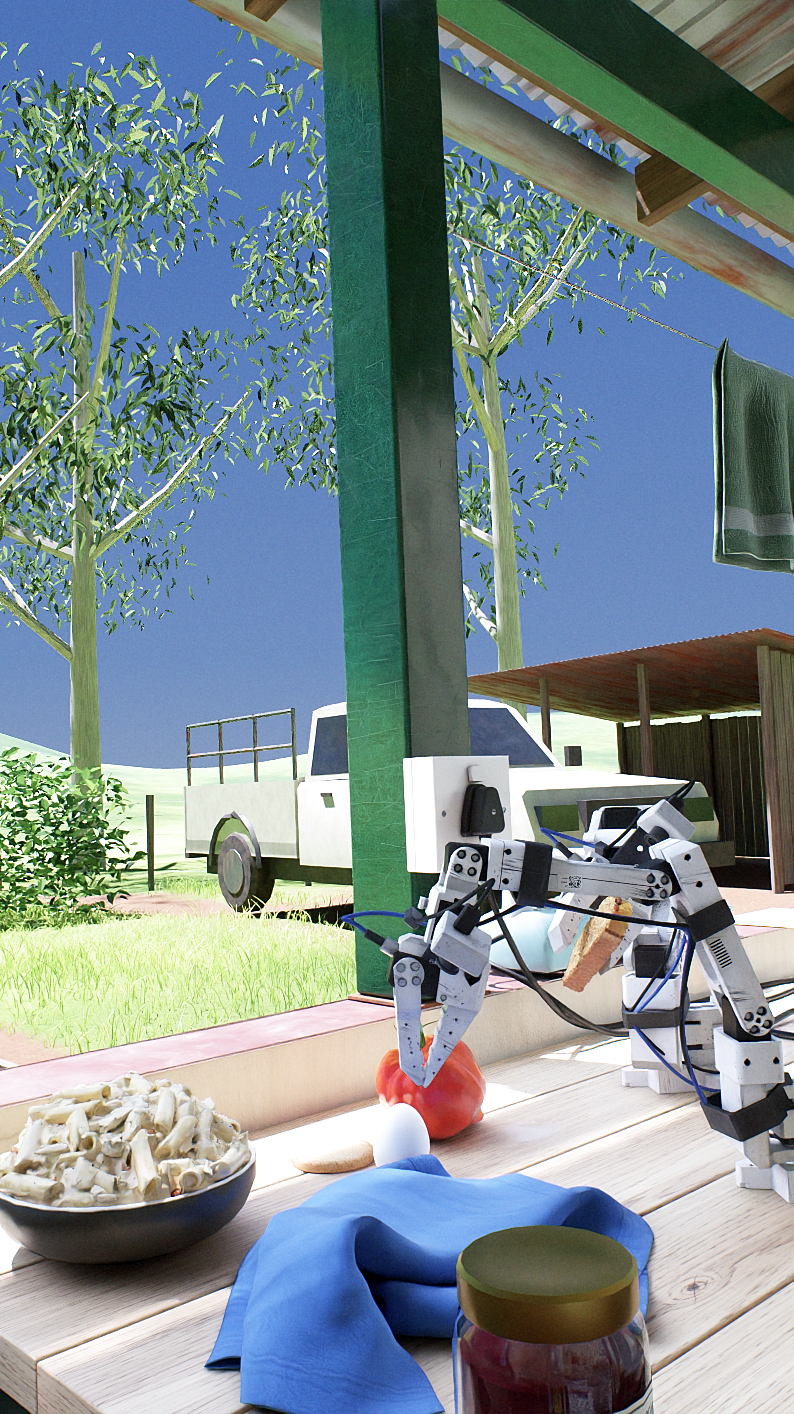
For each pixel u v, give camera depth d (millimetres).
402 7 1283
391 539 1221
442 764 1165
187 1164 717
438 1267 642
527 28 1486
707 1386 557
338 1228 607
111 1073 956
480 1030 1228
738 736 14381
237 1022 1150
